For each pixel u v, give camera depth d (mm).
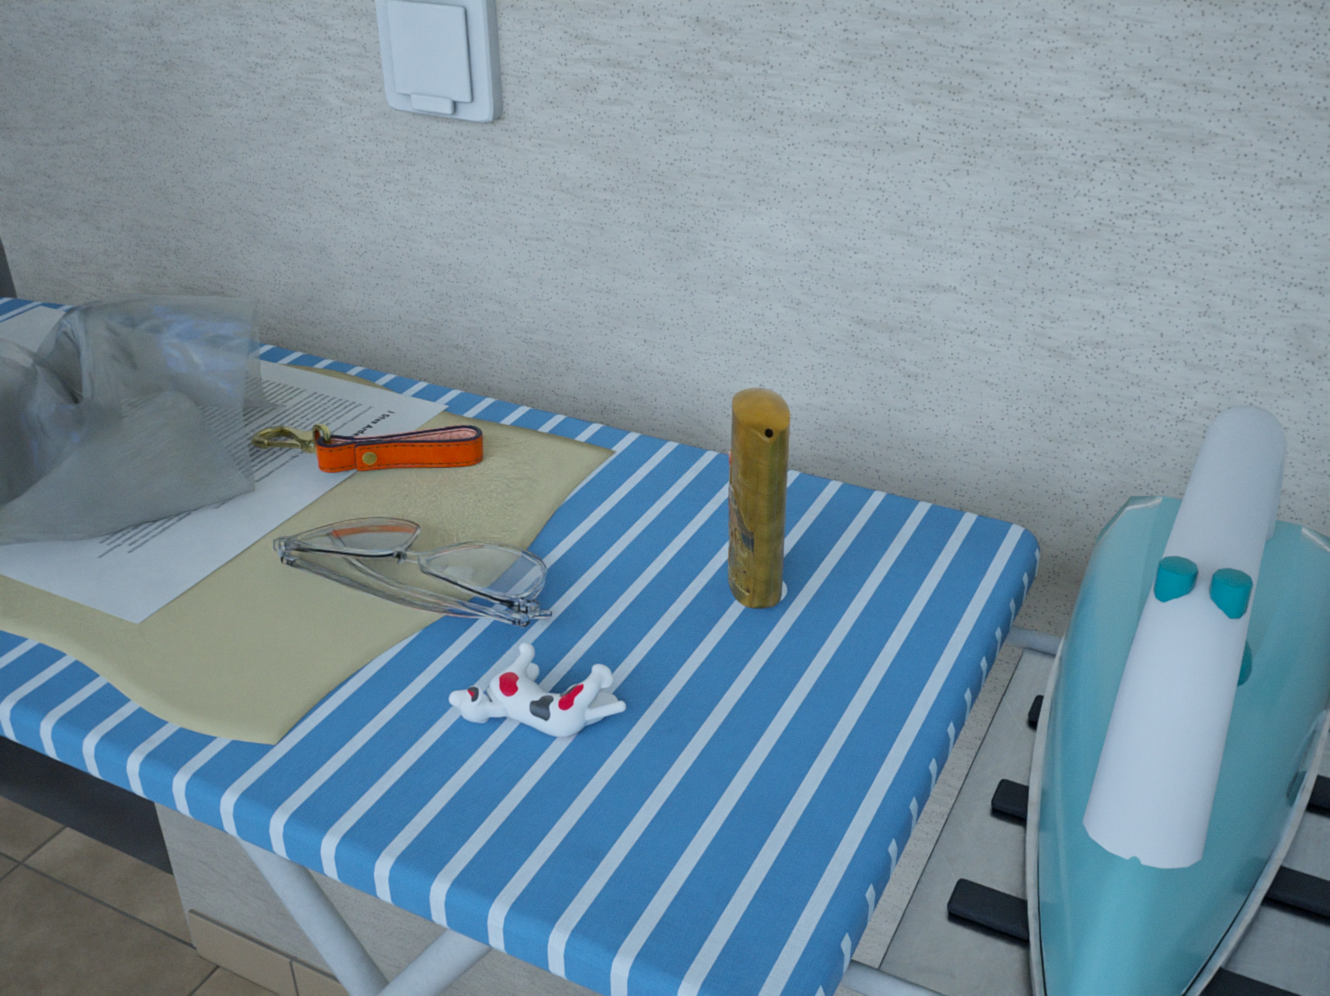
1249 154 637
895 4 680
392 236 904
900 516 668
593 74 778
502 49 798
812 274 773
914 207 726
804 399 815
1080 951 416
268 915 1418
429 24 793
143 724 533
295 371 812
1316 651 517
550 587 615
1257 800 460
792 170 749
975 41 671
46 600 605
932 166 711
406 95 830
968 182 706
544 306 873
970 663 566
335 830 482
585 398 893
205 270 1004
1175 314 688
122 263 1043
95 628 587
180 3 895
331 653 571
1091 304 706
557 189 826
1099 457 744
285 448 728
